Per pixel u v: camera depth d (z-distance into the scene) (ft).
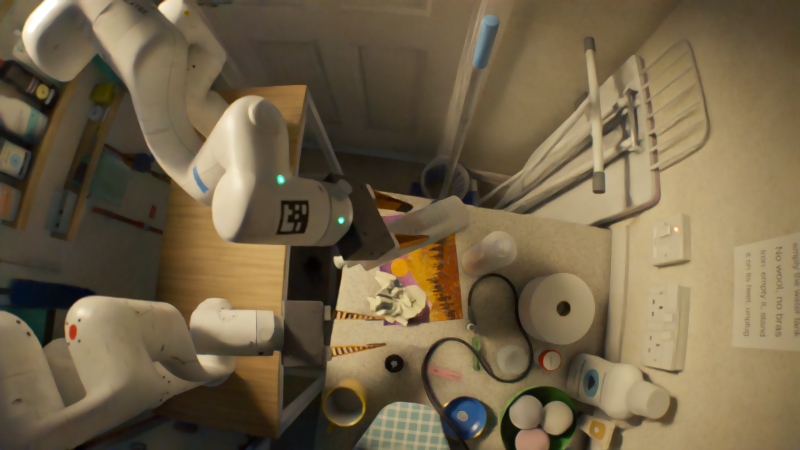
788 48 0.952
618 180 2.372
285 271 2.729
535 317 2.155
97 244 3.381
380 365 2.337
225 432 4.417
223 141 1.033
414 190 5.082
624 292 2.229
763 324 1.061
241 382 2.486
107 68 2.424
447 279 2.453
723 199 1.424
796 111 0.953
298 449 4.840
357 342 2.370
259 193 0.980
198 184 1.151
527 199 3.634
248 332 1.634
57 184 2.690
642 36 2.144
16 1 1.593
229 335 1.592
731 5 1.268
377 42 3.205
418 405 2.022
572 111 3.378
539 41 2.534
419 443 1.958
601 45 2.380
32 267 2.472
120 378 0.915
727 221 1.384
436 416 1.998
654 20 1.958
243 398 2.460
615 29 2.173
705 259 1.517
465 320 2.397
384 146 5.630
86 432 0.797
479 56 1.816
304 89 2.996
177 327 1.370
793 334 0.895
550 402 2.227
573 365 2.266
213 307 1.715
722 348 1.278
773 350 0.979
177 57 1.038
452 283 2.448
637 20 2.017
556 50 2.584
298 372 4.686
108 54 0.896
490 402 2.276
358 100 4.351
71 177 2.794
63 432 0.721
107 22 0.844
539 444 1.927
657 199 1.981
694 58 1.644
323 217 1.183
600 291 2.426
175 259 2.685
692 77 1.678
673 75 1.870
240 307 2.607
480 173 5.432
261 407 2.447
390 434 1.972
